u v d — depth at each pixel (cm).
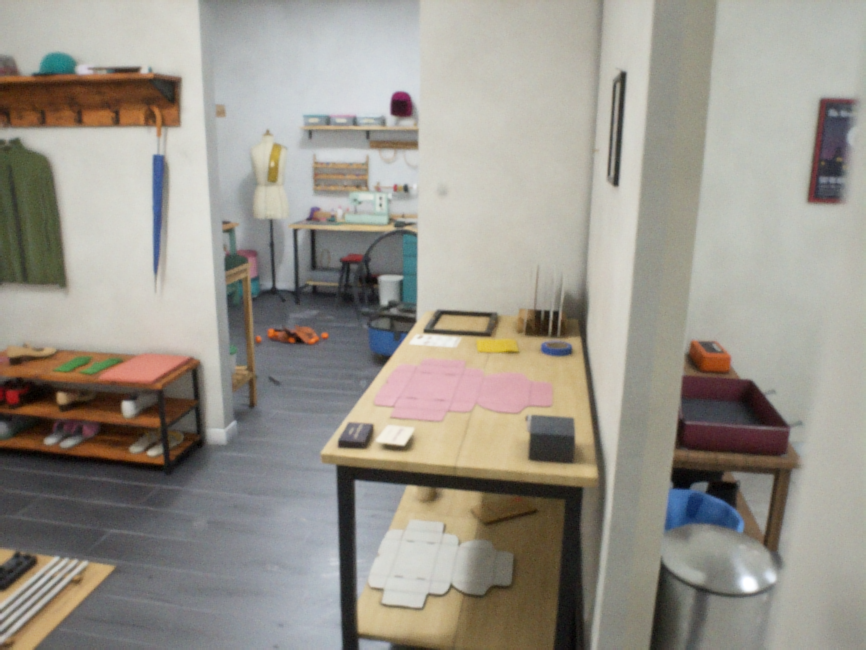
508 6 284.5
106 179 334.2
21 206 340.9
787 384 342.8
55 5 316.7
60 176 338.0
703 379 280.7
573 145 294.0
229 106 678.5
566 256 306.2
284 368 478.3
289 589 245.1
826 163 314.0
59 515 288.9
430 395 213.2
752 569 168.4
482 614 203.3
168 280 342.0
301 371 472.7
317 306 651.4
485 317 306.8
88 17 315.5
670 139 133.7
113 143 328.9
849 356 38.2
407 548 234.5
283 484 319.6
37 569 247.4
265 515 293.1
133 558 260.7
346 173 675.6
